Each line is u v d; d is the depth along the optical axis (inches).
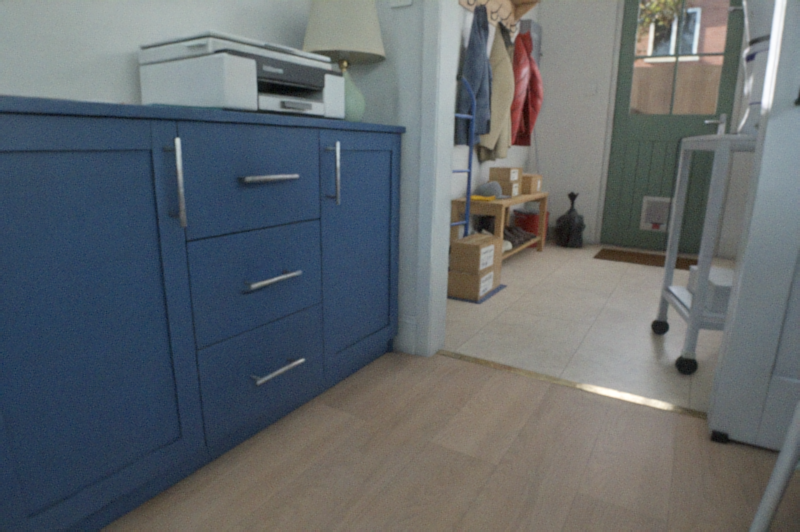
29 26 40.10
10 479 29.84
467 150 122.24
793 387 45.92
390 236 66.11
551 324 84.94
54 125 29.46
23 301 29.63
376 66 65.83
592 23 147.21
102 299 34.04
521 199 120.94
